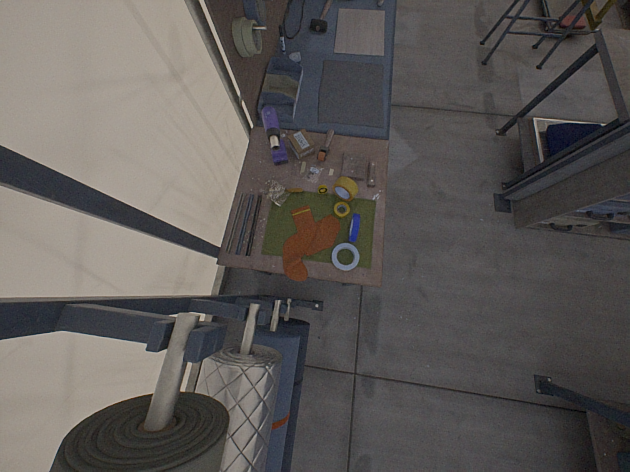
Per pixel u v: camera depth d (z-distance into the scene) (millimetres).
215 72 1397
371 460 1467
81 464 218
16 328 304
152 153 1008
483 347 1651
